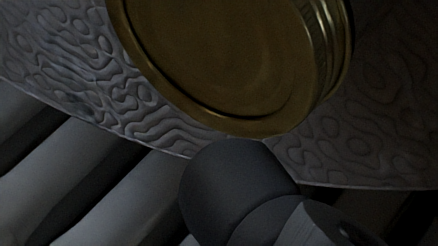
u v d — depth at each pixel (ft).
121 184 2.287
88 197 2.427
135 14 0.978
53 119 2.548
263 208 0.462
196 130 1.624
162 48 0.986
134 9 0.974
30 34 1.735
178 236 2.521
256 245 0.452
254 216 0.461
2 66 1.857
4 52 1.819
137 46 0.999
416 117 1.324
